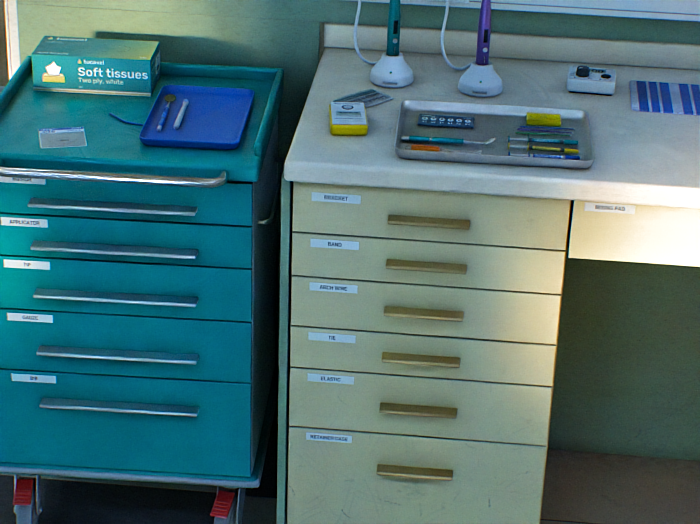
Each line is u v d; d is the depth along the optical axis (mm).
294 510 3170
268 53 3403
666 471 3662
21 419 3220
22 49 3451
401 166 2834
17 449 3251
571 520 3483
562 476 3631
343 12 3350
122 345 3135
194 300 3068
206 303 3085
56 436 3232
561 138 2964
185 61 3428
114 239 3040
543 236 2874
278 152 3496
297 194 2885
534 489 3098
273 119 3183
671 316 3557
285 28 3377
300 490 3149
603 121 3053
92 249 3024
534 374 2993
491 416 3039
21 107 3177
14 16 3423
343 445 3097
